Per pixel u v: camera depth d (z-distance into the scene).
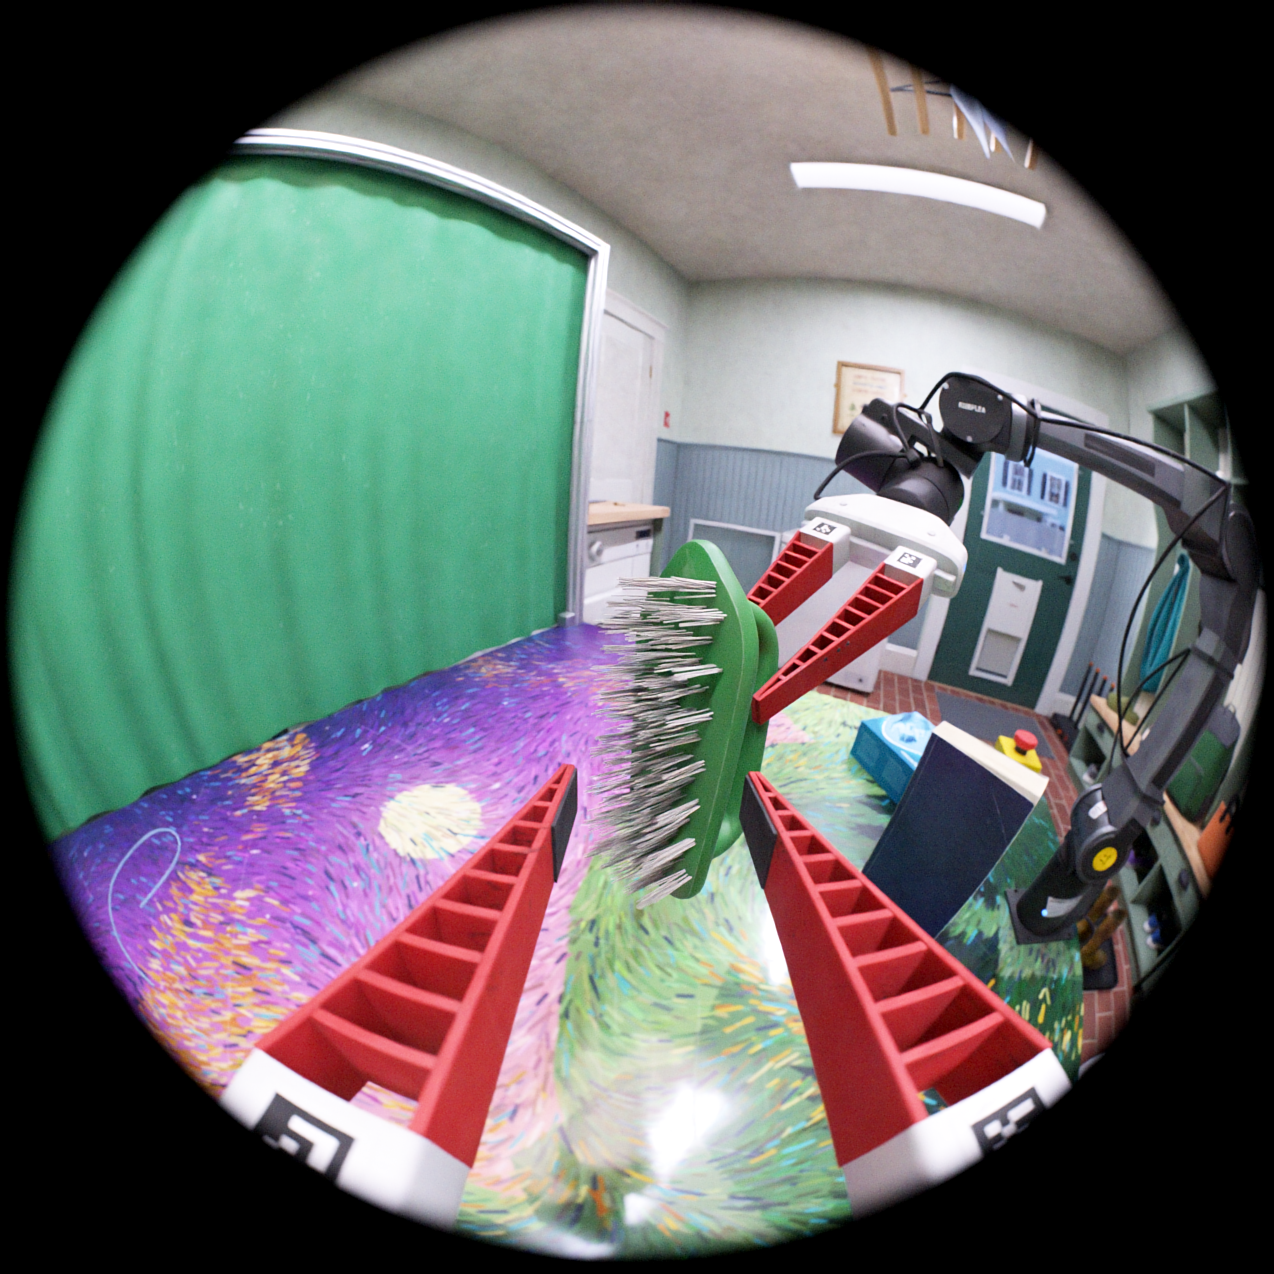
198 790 0.309
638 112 0.770
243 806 0.320
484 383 0.616
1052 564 1.868
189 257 0.134
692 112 0.747
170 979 0.097
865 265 1.749
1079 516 1.662
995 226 0.806
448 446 0.594
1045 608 1.968
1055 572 1.866
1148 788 0.143
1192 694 0.114
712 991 0.242
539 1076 0.167
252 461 0.350
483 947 0.064
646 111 0.762
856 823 0.416
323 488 0.450
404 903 0.284
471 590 0.729
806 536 0.257
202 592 0.327
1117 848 0.155
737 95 0.600
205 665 0.346
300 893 0.255
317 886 0.270
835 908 0.073
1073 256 0.604
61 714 0.139
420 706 0.583
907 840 0.295
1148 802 0.139
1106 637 1.620
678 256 2.162
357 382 0.433
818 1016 0.052
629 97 0.671
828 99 0.493
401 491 0.558
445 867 0.332
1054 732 1.854
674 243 1.981
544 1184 0.084
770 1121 0.132
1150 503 1.089
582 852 0.375
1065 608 1.868
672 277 2.367
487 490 0.693
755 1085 0.162
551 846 0.099
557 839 0.102
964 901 0.228
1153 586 1.005
